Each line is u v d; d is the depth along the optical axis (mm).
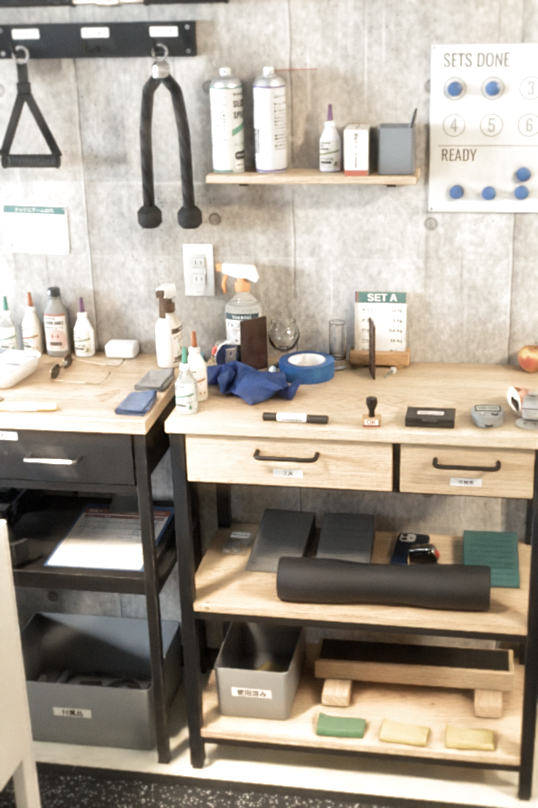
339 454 2374
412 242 2606
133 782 2688
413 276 2632
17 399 2549
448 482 2352
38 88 2637
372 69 2491
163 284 2672
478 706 2674
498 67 2433
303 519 2799
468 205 2544
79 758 2773
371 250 2629
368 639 2986
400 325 2652
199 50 2542
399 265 2629
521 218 2544
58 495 2995
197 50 2543
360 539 2730
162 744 2724
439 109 2484
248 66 2535
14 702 2436
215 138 2528
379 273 2644
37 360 2698
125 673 3074
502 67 2431
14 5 2508
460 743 2584
